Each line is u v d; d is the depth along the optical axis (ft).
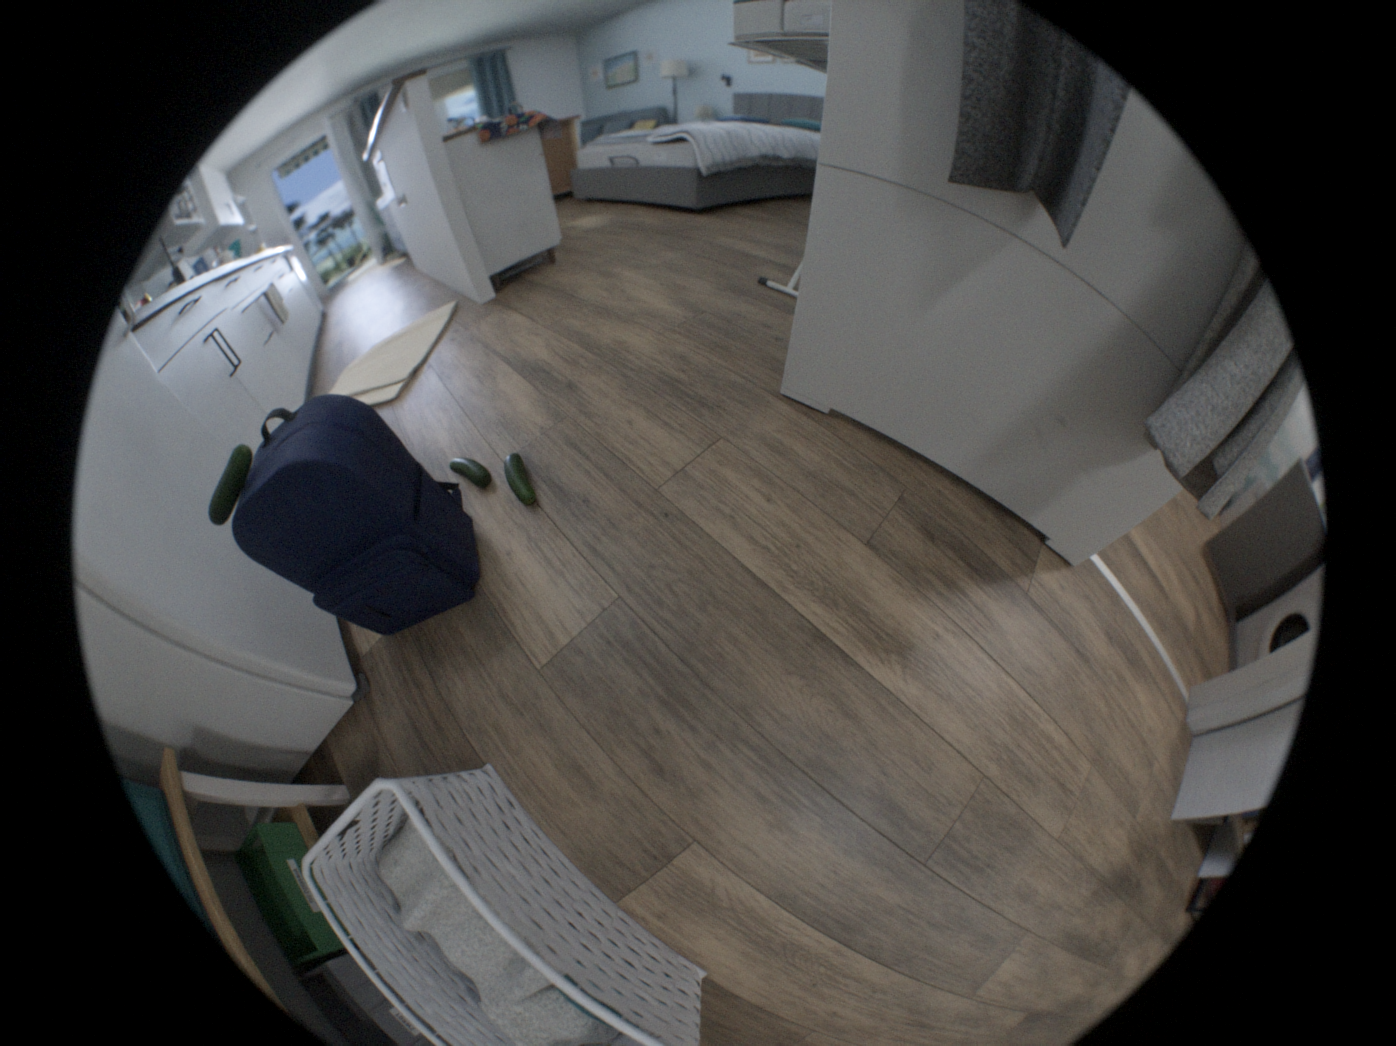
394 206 3.886
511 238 3.637
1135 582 1.904
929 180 0.954
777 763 1.634
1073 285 0.857
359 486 1.106
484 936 0.805
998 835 1.258
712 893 1.307
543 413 2.787
